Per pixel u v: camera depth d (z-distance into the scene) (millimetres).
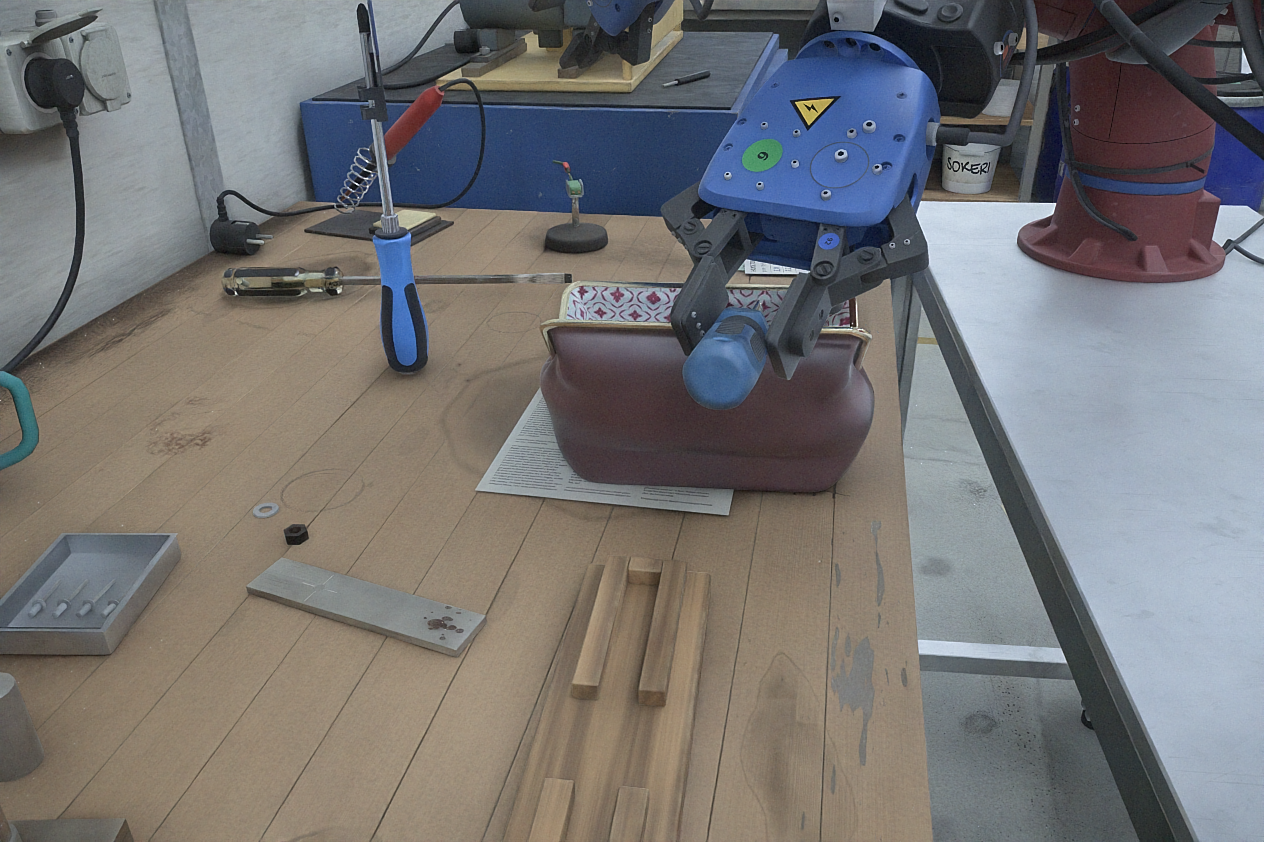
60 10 893
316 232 1164
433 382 809
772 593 561
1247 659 529
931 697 1706
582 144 1221
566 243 1084
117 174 981
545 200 1265
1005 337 906
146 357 863
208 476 684
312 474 684
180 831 425
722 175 497
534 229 1166
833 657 512
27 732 450
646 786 422
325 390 799
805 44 538
